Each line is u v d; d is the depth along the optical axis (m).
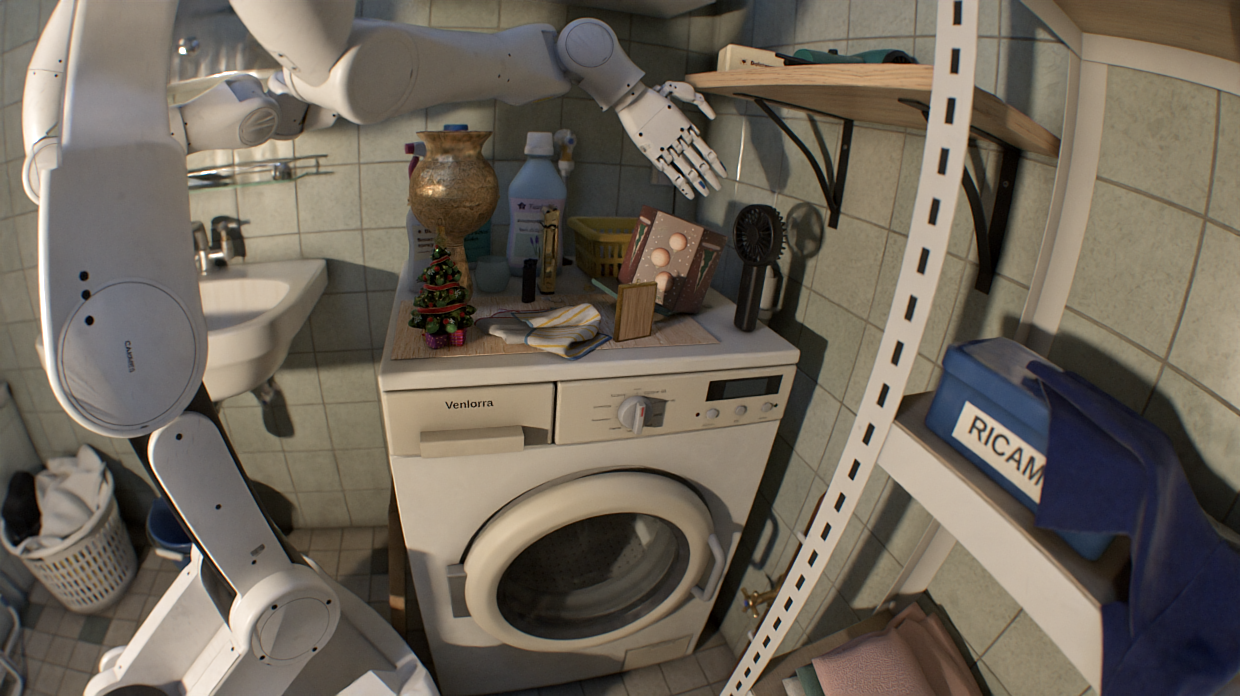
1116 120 0.264
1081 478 0.191
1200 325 0.203
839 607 0.743
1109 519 0.163
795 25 0.759
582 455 0.699
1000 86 0.404
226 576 0.471
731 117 1.024
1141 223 0.262
